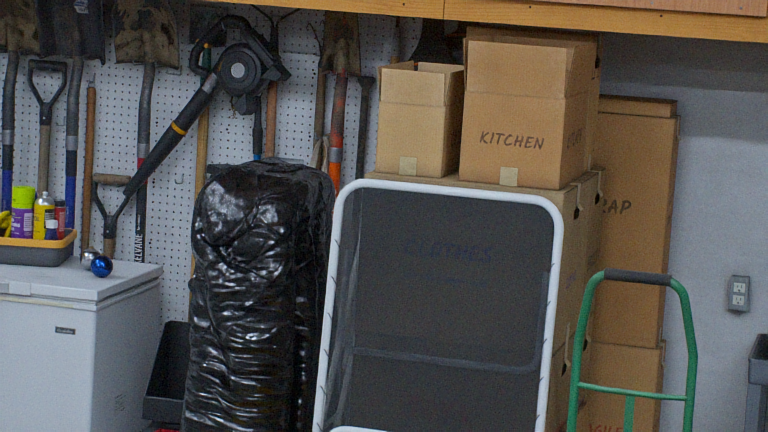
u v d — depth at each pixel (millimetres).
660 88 6056
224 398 5523
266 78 6168
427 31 6098
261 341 5461
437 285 5246
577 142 5454
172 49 6337
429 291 5248
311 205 5620
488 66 5224
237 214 5441
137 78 6474
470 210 5221
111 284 5945
